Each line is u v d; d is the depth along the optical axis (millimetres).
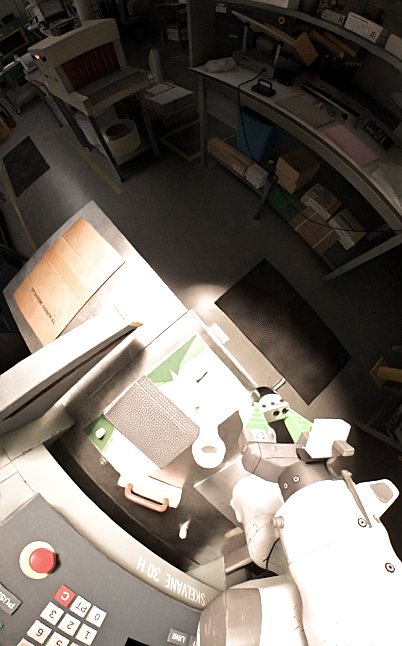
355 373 1417
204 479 496
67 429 501
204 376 521
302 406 1398
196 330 535
